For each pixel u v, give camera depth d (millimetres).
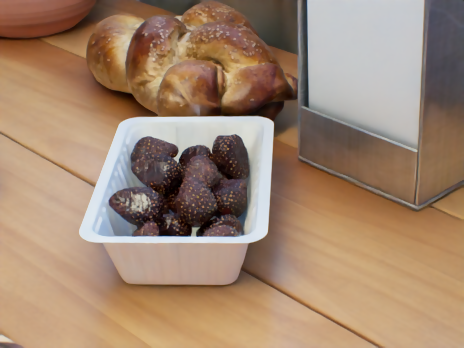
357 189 705
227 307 586
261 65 771
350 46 674
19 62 947
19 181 735
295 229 661
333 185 712
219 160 679
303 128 730
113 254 592
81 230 586
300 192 705
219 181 669
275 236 654
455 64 647
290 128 797
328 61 695
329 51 690
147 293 602
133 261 594
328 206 686
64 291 607
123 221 644
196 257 588
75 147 781
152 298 597
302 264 623
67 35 1008
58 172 745
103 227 603
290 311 580
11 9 962
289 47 964
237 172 681
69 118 830
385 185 687
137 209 615
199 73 750
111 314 584
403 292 593
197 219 617
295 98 783
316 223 666
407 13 626
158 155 665
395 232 653
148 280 604
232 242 568
